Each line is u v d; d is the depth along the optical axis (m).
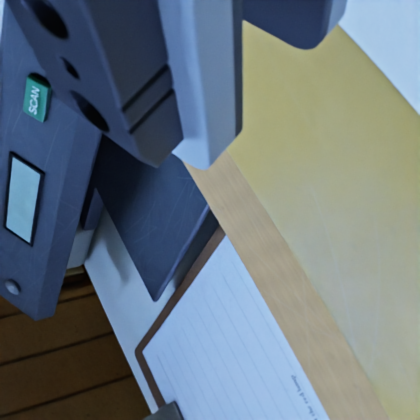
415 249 0.079
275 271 0.115
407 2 0.071
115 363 0.987
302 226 0.104
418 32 0.071
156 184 0.373
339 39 0.086
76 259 0.567
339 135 0.091
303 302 0.107
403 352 0.083
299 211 0.104
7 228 0.428
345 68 0.087
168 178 0.356
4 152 0.370
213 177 0.131
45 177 0.360
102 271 0.555
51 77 0.058
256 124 0.112
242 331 0.330
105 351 1.000
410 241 0.080
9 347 0.967
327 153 0.094
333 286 0.098
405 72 0.075
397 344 0.084
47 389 0.925
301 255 0.105
